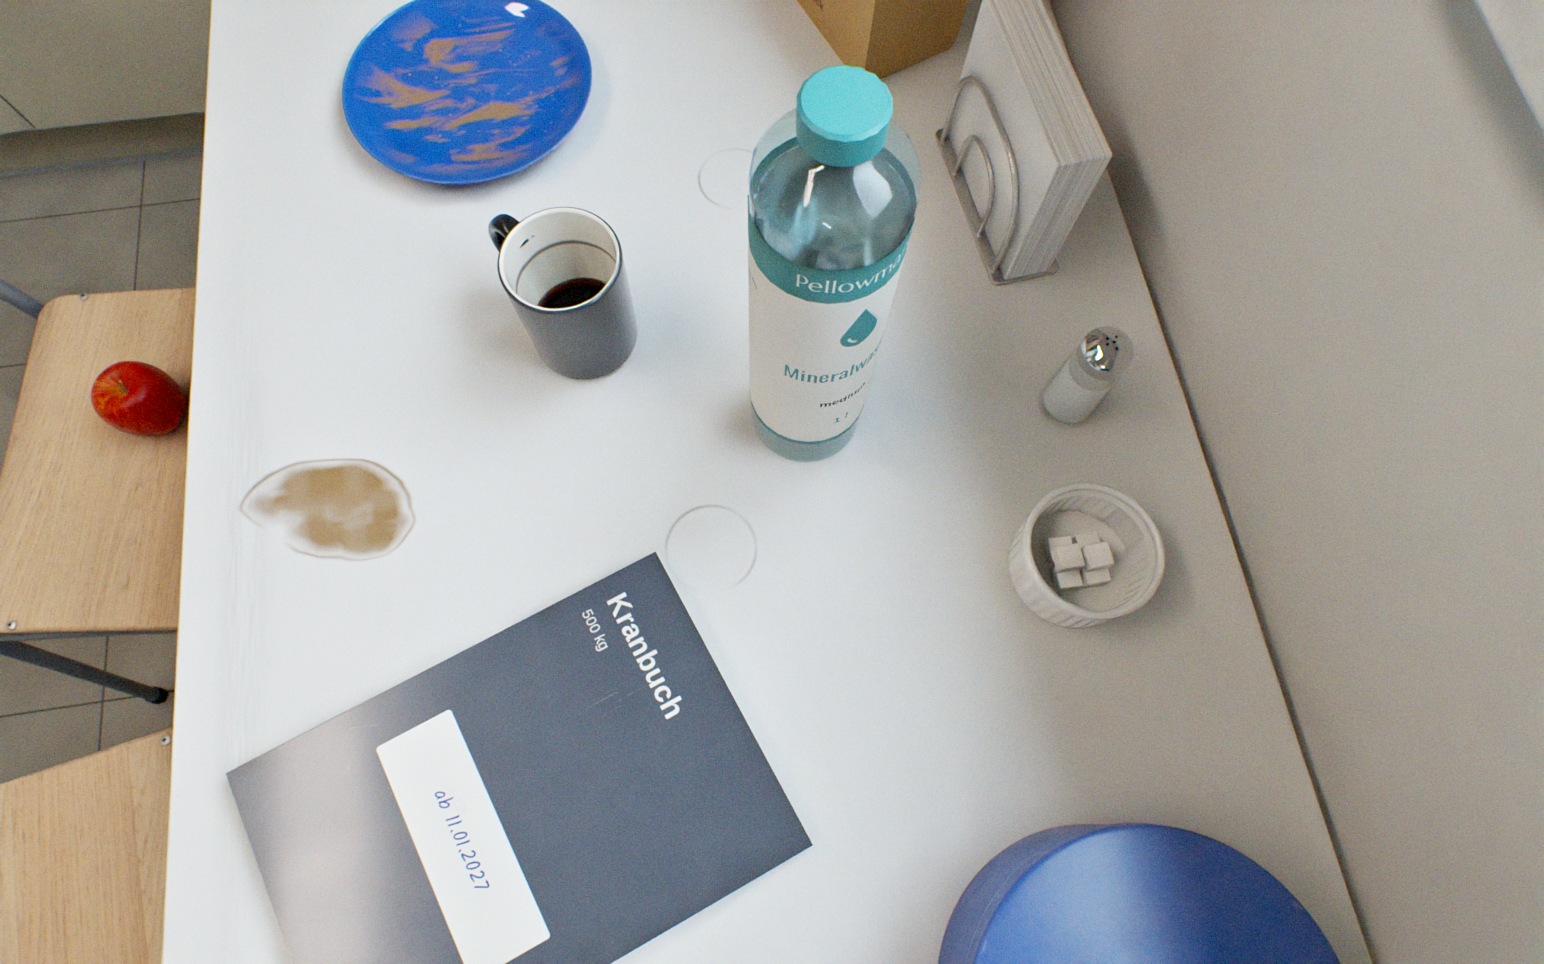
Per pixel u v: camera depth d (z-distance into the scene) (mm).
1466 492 424
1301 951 430
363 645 559
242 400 611
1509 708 417
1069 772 541
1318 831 531
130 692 1184
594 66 708
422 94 689
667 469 599
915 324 637
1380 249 454
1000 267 645
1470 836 451
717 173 676
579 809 516
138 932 765
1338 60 464
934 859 524
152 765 809
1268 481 574
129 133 1505
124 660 1286
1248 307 568
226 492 590
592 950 492
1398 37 425
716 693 538
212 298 636
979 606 573
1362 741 520
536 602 569
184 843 520
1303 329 520
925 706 552
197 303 635
